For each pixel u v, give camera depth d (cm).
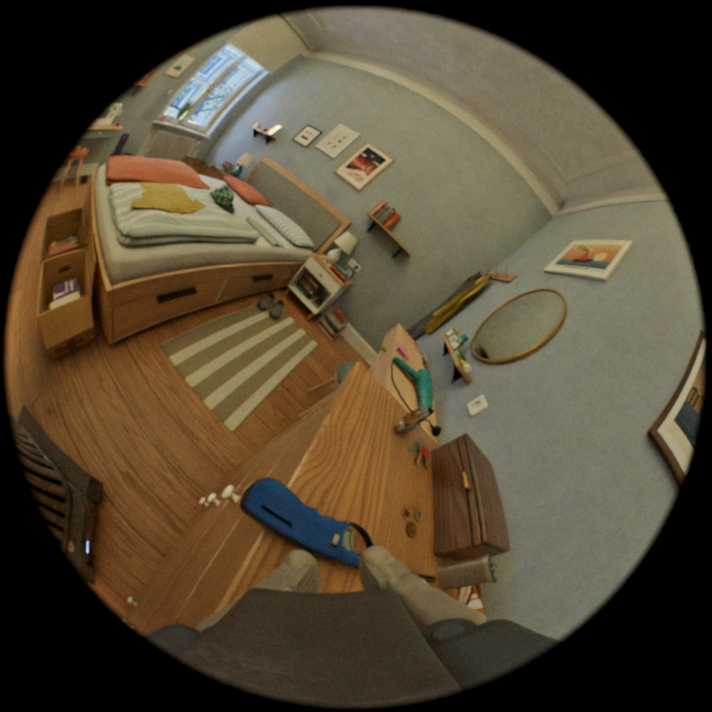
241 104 123.2
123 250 41.0
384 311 231.5
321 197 187.1
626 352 25.1
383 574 6.8
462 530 20.8
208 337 113.1
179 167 80.0
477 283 159.8
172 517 45.5
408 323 230.2
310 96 124.0
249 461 56.9
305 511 13.5
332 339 230.9
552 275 83.5
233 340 128.2
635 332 22.8
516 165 119.0
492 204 152.1
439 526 24.0
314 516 13.7
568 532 16.2
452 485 28.9
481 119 100.3
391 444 31.3
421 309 220.3
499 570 21.6
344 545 13.8
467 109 97.9
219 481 72.4
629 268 27.9
